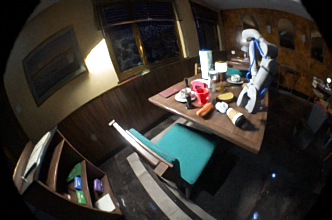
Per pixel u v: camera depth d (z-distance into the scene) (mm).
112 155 1316
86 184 514
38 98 426
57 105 647
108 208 590
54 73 518
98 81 929
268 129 1025
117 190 864
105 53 861
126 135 360
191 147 692
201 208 607
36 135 441
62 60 539
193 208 625
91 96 925
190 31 1504
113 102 1125
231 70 1129
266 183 533
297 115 893
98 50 793
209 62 857
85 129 956
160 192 821
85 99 884
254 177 655
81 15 439
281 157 636
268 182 528
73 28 461
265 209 326
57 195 166
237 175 757
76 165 651
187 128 868
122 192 843
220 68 612
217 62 601
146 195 806
